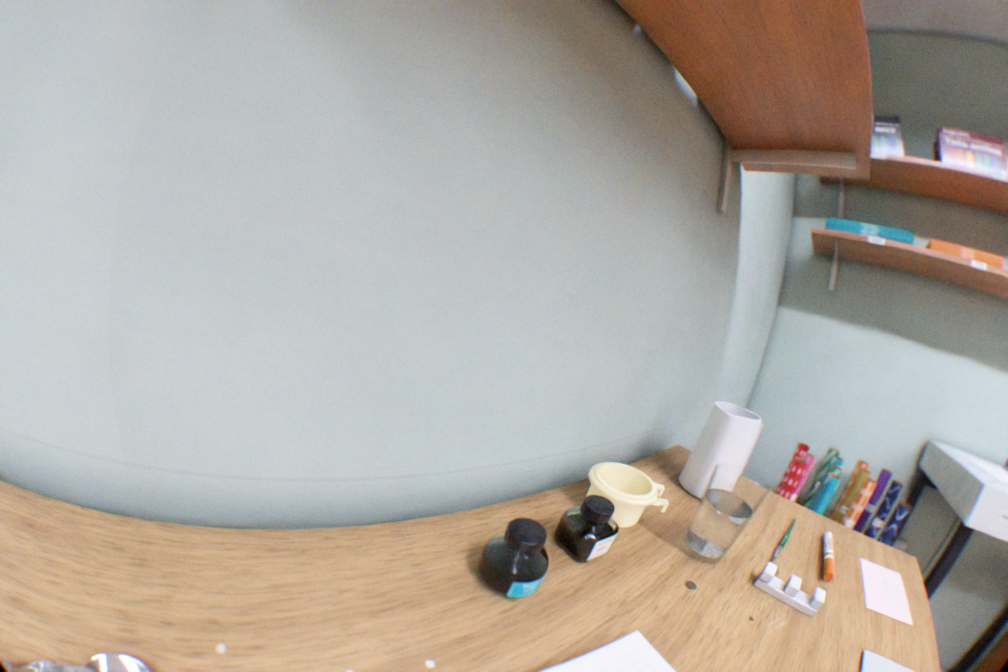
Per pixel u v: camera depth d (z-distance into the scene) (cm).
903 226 67.1
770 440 103.5
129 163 12.3
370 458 27.8
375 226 24.1
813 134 36.8
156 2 9.1
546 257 34.2
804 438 92.1
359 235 23.5
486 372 33.1
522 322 34.3
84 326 11.9
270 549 18.8
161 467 16.5
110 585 6.9
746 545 30.7
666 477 49.1
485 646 16.5
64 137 8.1
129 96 10.8
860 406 76.3
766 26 23.2
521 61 27.2
